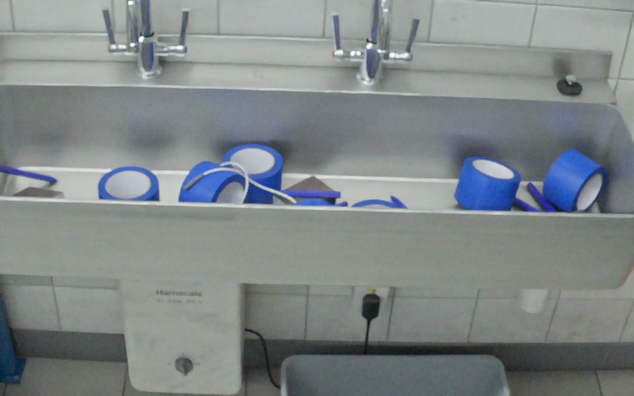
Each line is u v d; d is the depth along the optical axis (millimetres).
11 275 2236
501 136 1868
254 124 1848
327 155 1887
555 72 1888
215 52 1857
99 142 1864
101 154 1879
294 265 1638
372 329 2352
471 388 2213
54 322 2334
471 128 1858
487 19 1831
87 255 1620
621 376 2442
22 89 1799
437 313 2320
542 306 1918
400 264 1637
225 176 1709
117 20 1826
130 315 2002
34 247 1607
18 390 2321
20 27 1830
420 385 2201
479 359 2160
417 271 1650
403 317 2327
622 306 2318
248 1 1806
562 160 1810
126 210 1537
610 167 1832
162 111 1830
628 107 1956
